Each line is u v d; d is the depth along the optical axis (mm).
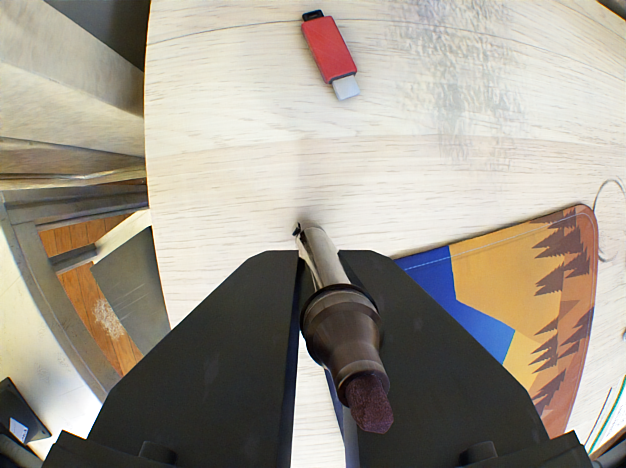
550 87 168
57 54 100
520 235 178
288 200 170
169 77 156
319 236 112
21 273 199
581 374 205
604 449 1357
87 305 911
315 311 51
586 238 183
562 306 189
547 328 191
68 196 319
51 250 875
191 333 63
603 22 161
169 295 173
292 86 161
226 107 161
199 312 70
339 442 195
